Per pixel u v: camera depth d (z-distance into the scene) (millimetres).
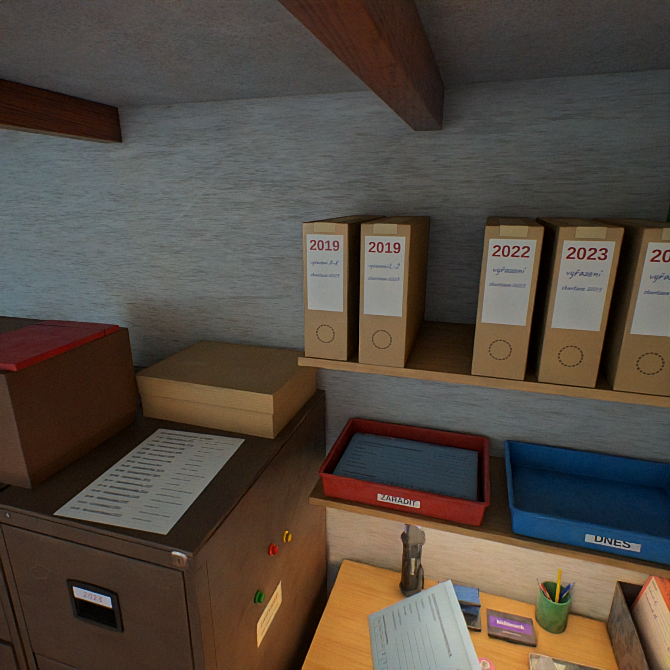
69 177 1327
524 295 720
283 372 1066
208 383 1004
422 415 1205
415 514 962
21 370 773
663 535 900
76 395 888
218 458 913
